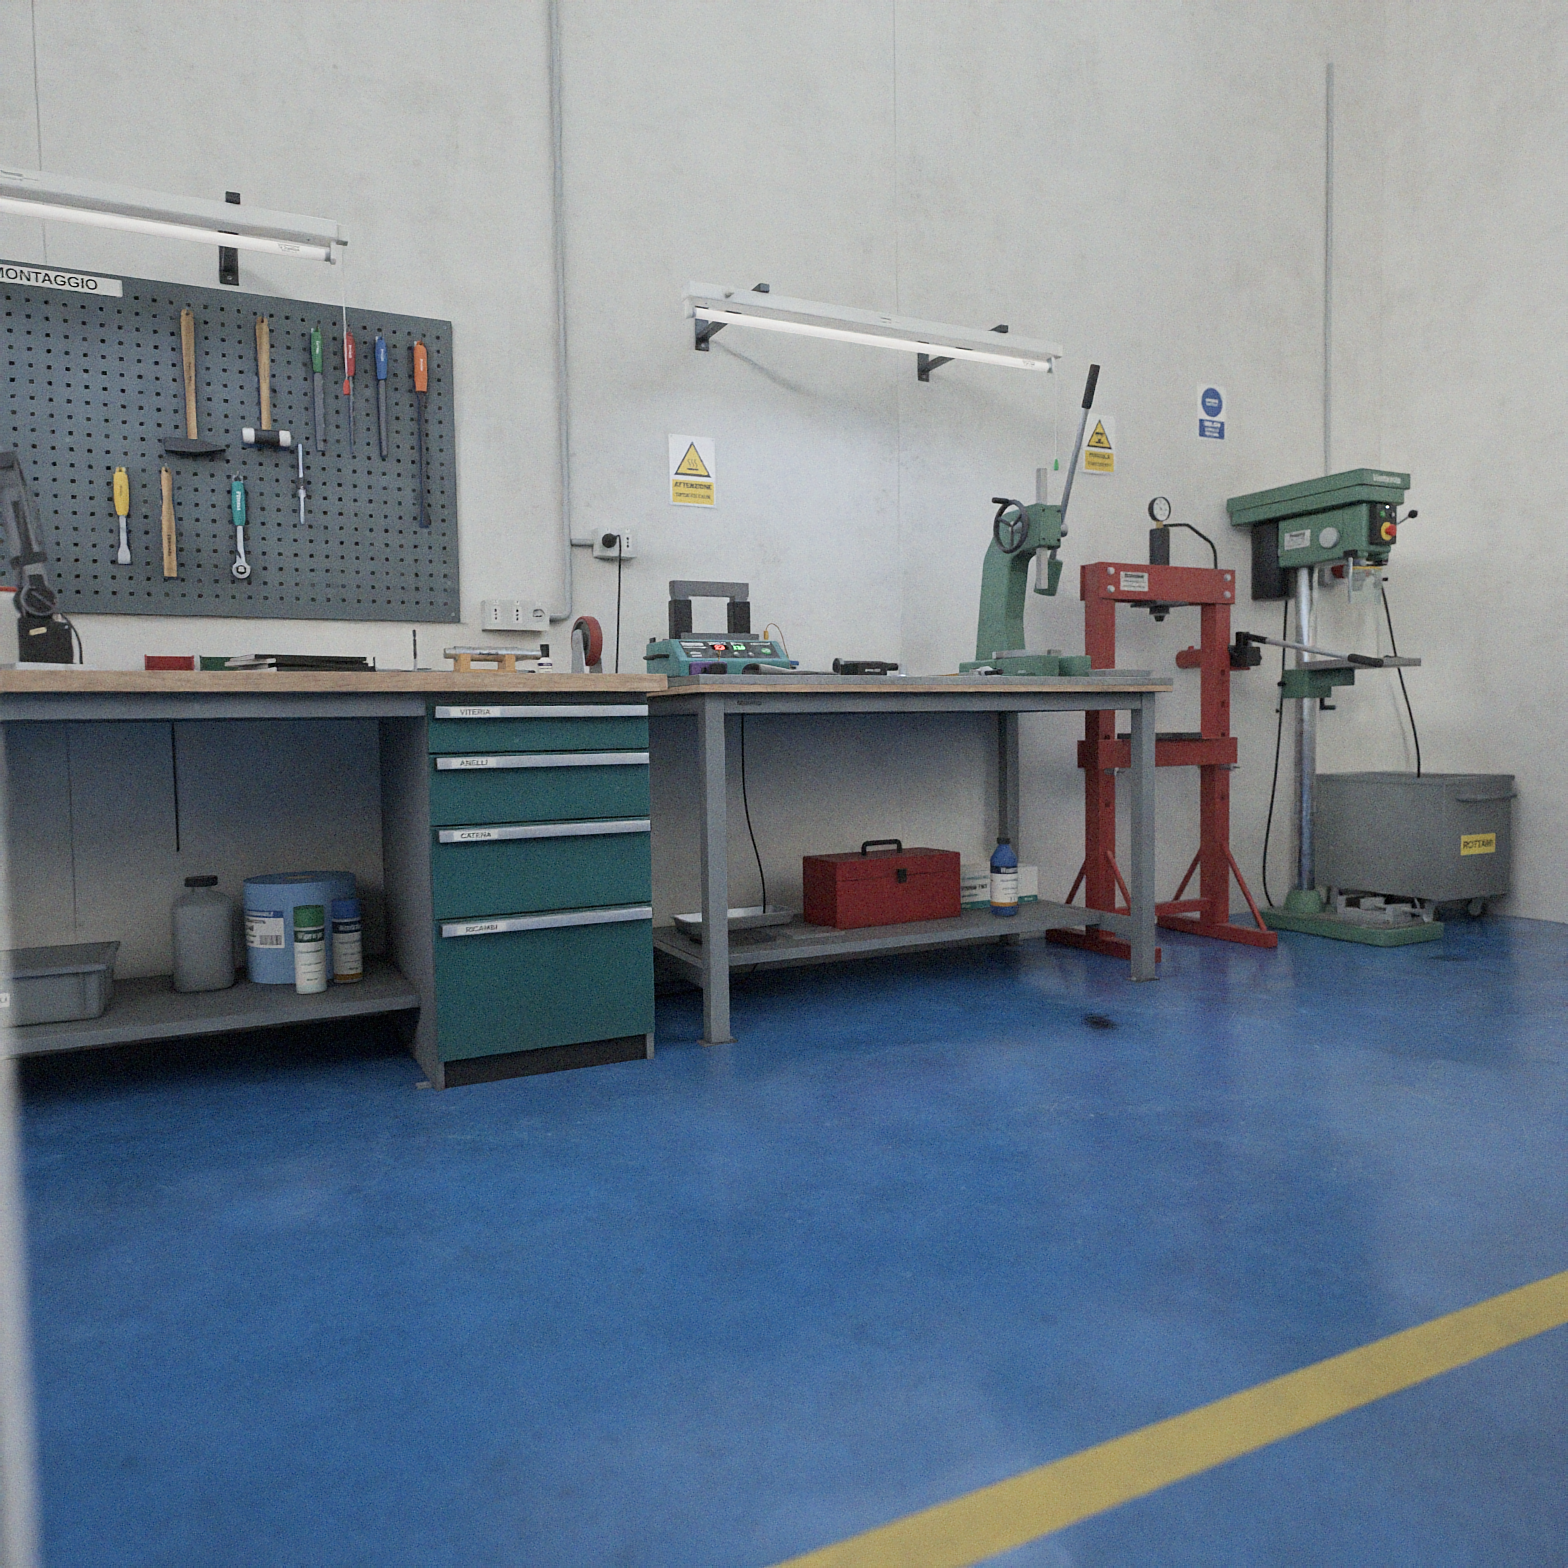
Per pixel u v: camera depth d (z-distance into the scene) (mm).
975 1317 1514
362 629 3116
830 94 3675
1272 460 4609
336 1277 1653
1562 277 4217
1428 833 4230
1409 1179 1943
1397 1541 1091
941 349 3410
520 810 2539
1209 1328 1477
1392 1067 2564
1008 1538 1102
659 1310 1545
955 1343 1451
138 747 2893
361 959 2790
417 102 3125
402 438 3128
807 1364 1409
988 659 3704
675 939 3267
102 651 2850
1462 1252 1675
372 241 3089
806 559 3703
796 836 3726
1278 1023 2949
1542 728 4338
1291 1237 1733
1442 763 4694
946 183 3881
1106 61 4160
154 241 2865
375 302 3098
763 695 2851
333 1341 1479
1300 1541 1093
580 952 2613
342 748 3105
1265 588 4385
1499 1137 2129
